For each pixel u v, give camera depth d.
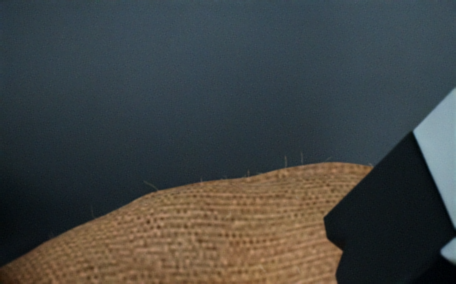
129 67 0.114
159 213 0.090
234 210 0.091
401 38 0.111
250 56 0.113
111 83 0.114
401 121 0.113
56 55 0.114
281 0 0.111
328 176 0.095
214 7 0.112
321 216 0.090
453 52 0.111
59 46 0.114
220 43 0.113
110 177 0.116
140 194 0.116
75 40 0.114
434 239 0.063
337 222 0.075
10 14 0.114
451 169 0.067
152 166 0.116
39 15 0.114
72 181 0.117
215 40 0.113
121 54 0.114
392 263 0.065
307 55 0.112
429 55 0.111
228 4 0.112
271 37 0.112
